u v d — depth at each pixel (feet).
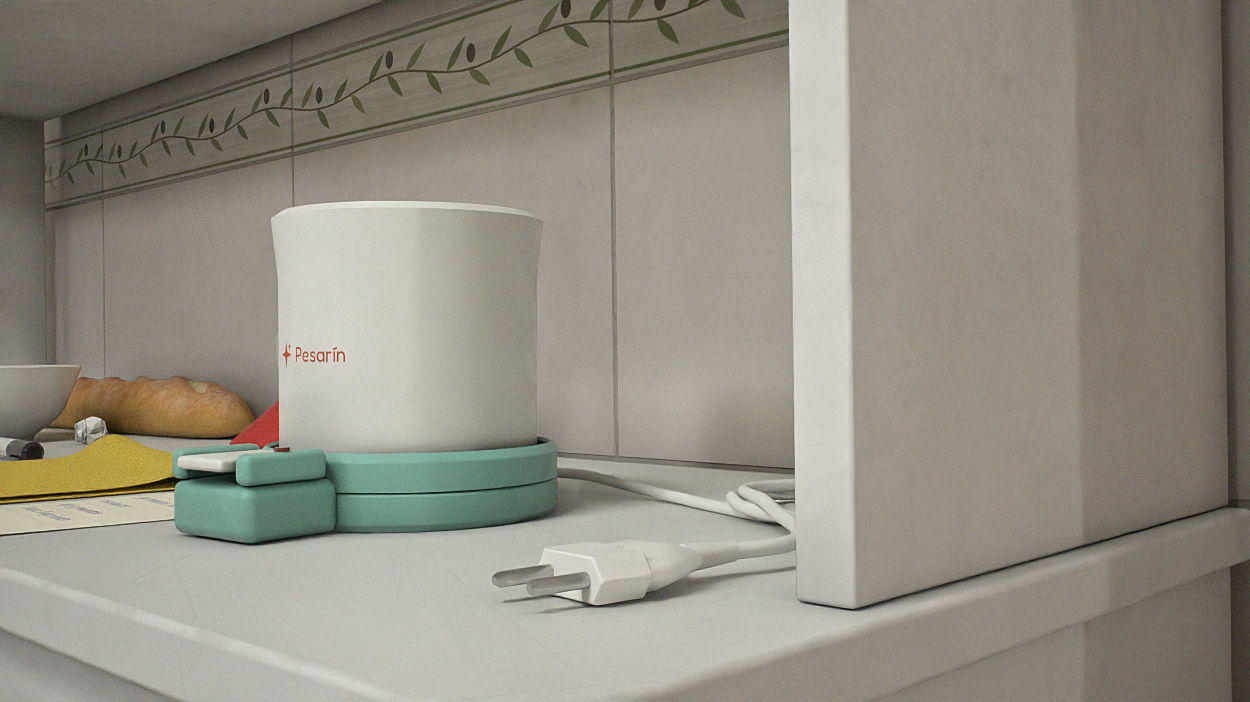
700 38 2.530
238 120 3.844
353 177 3.407
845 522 1.109
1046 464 1.372
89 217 4.626
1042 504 1.365
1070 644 1.410
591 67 2.752
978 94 1.273
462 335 1.681
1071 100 1.428
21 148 4.748
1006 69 1.317
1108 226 1.496
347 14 3.422
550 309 2.851
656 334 2.621
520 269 1.759
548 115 2.852
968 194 1.256
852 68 1.111
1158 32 1.615
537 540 1.552
